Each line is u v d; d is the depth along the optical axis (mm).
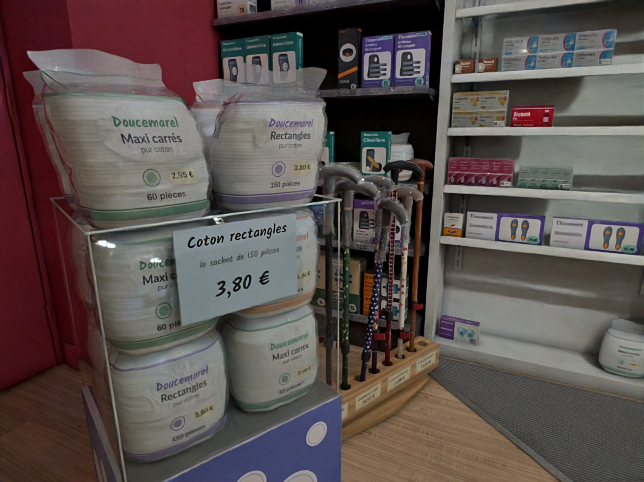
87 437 1431
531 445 1379
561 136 1688
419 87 1624
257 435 662
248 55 1916
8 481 1253
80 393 1671
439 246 1841
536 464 1306
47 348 1818
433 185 1773
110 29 1505
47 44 1447
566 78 1636
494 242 1727
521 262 1867
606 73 1430
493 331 1994
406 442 1401
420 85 1601
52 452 1365
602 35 1438
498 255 1903
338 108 2072
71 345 1811
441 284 1996
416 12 1727
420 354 1699
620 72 1413
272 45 1856
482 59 1609
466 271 1985
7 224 1625
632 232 1533
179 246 519
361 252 2200
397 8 1669
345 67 1735
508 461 1319
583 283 1776
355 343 2027
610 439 1404
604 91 1593
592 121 1631
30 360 1760
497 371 1802
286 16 1770
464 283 2002
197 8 1858
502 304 1946
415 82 1626
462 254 1975
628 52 1535
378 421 1490
